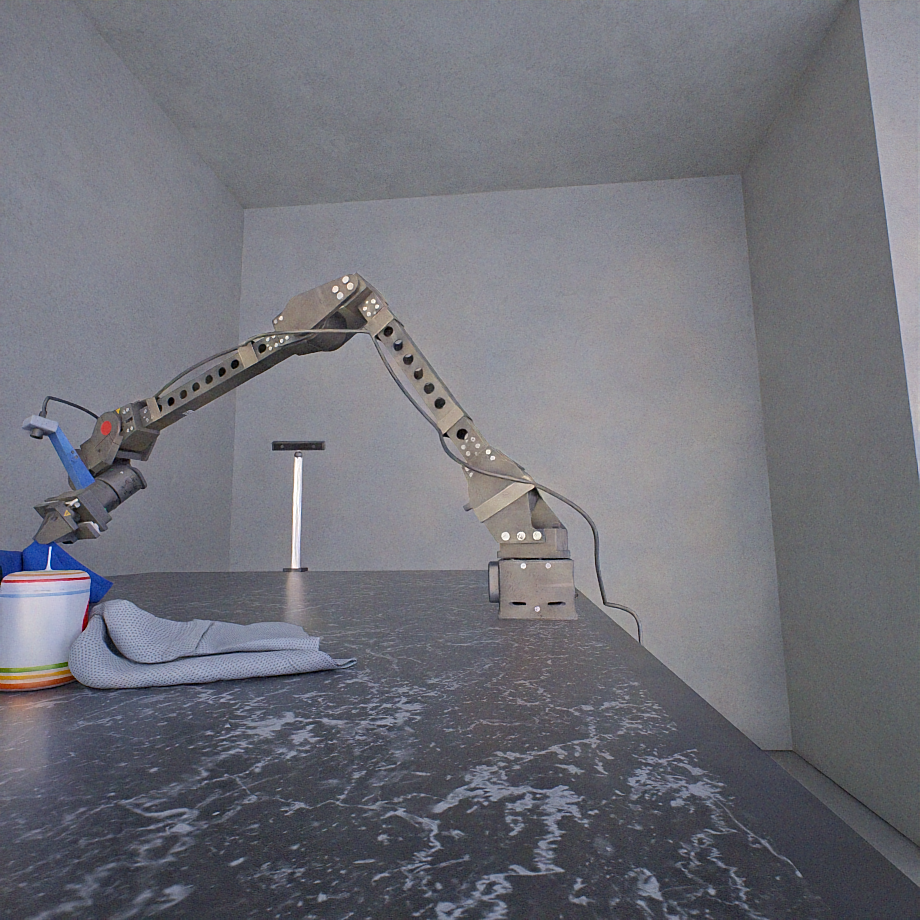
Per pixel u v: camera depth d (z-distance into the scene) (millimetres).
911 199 1615
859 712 1806
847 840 177
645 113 2228
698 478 2438
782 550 2300
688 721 294
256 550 2583
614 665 413
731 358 2496
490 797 203
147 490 2029
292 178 2597
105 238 1853
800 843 176
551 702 321
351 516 2562
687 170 2576
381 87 2085
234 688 361
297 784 216
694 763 232
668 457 2463
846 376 1827
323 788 212
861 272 1735
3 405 1466
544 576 659
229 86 2072
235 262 2726
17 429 1505
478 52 1941
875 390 1683
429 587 1141
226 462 2590
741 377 2480
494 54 1950
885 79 1672
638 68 2015
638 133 2338
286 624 592
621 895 146
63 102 1693
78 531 902
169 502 2156
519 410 2555
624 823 183
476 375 2597
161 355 2131
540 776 221
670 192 2629
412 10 1785
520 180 2632
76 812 196
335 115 2218
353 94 2116
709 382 2491
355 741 262
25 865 164
